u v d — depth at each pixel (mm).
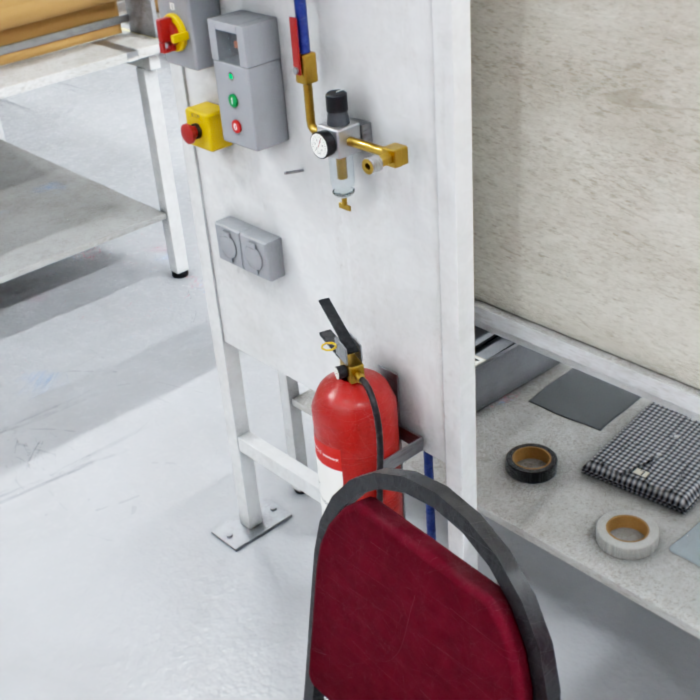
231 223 2195
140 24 3597
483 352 2808
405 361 1982
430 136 1702
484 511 2288
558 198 1773
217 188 2224
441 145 1683
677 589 2044
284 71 1910
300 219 2050
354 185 1890
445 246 1769
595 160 1687
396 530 1374
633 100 1593
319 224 2012
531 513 2260
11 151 4506
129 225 3770
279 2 1846
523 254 1882
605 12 1569
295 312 2190
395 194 1819
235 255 2192
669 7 1491
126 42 3544
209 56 1991
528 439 2481
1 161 4411
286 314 2218
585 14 1595
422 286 1862
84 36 3559
